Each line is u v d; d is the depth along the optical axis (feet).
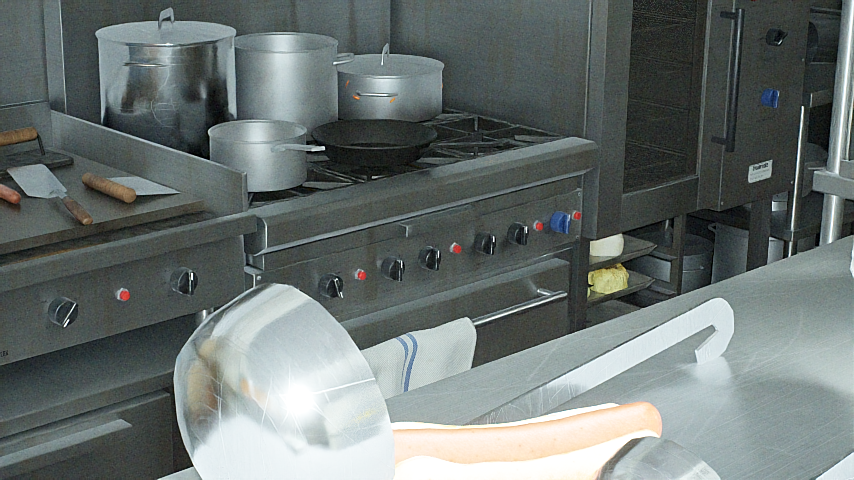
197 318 9.182
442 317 10.276
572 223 11.133
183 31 10.079
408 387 9.953
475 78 11.816
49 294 8.206
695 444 2.267
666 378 2.512
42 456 8.041
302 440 1.794
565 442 2.036
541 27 11.207
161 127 9.974
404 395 2.430
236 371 1.822
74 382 8.496
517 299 10.772
